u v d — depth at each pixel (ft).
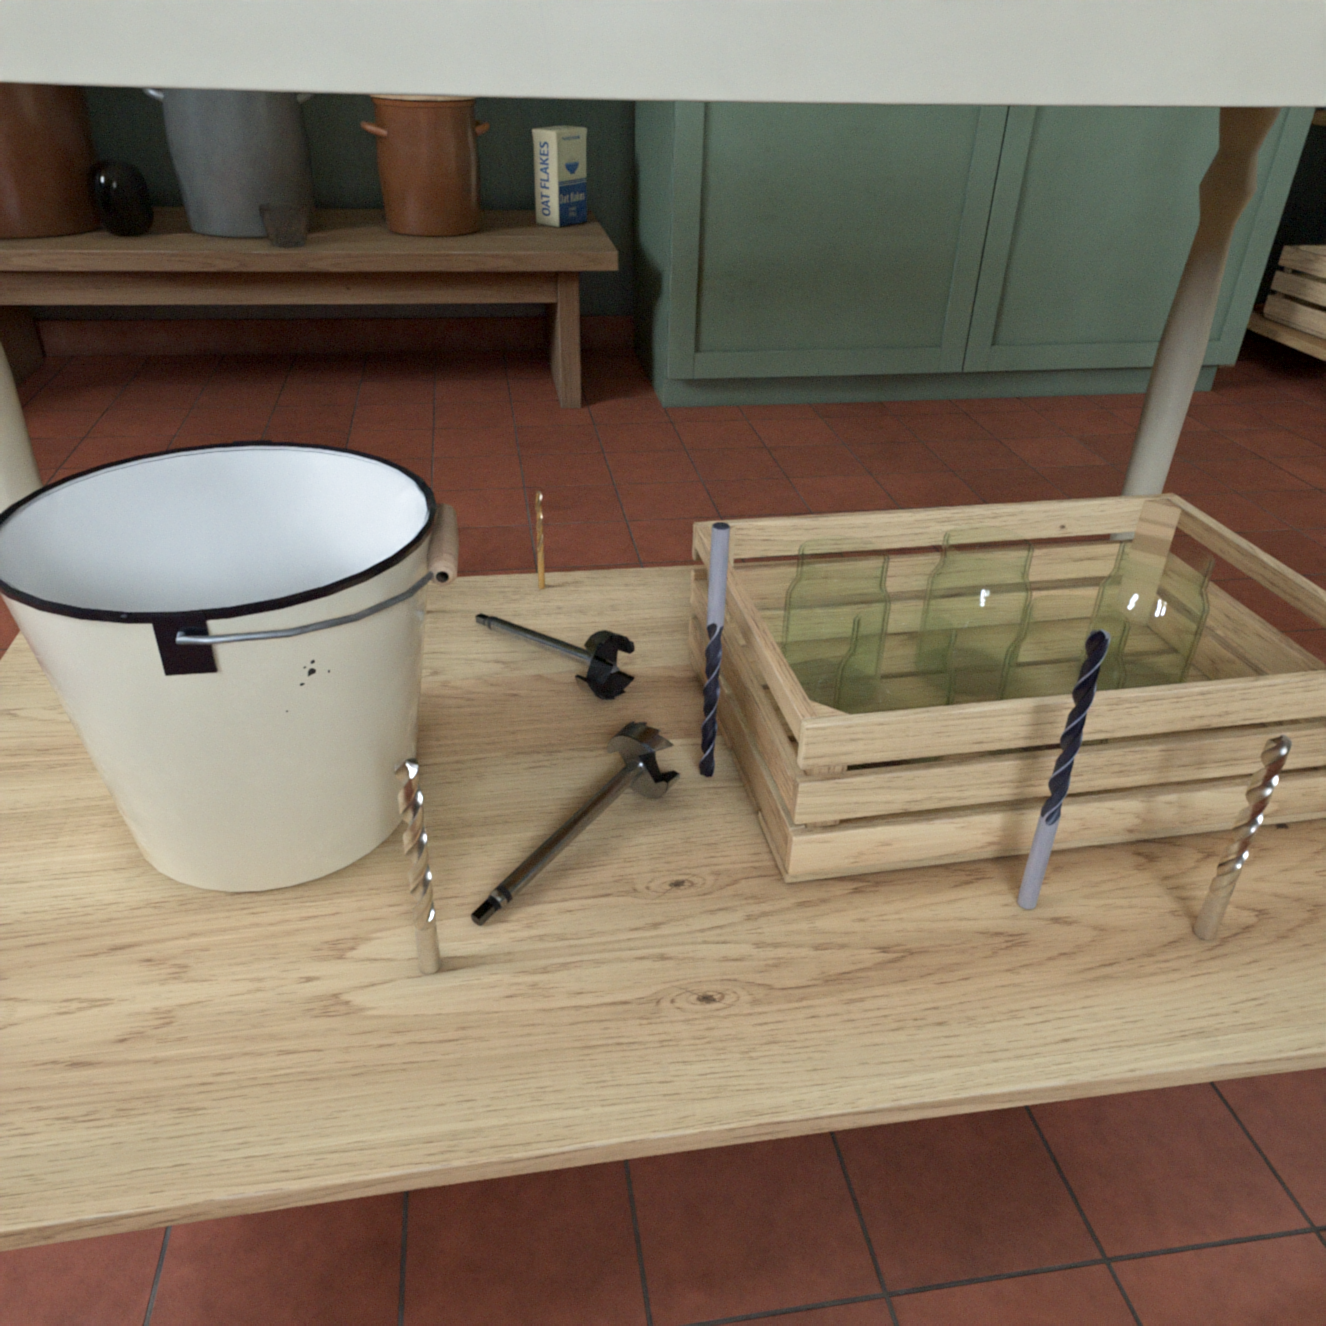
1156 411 3.576
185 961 2.122
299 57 0.954
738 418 6.973
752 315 6.756
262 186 6.302
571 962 2.145
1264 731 2.398
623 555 5.216
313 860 2.280
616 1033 2.002
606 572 3.601
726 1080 1.922
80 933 2.178
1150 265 7.030
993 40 1.041
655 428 6.766
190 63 0.944
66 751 2.684
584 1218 2.388
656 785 2.535
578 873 2.362
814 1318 2.225
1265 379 8.010
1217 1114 2.665
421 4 0.949
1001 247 6.775
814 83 1.033
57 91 6.010
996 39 1.041
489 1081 1.907
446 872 2.353
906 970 2.153
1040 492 6.044
